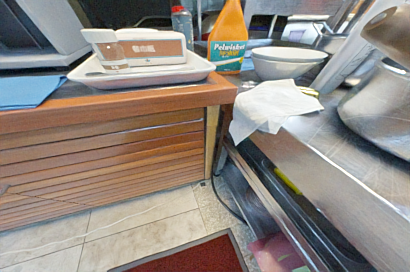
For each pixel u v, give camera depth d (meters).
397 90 0.135
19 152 0.248
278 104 0.246
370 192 0.128
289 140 0.200
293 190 0.358
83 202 0.543
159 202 0.807
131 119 0.257
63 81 0.249
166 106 0.232
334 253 0.261
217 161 0.736
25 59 0.269
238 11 0.291
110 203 0.651
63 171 0.333
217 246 0.648
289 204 0.331
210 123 0.329
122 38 0.271
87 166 0.344
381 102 0.148
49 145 0.254
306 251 0.256
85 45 0.412
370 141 0.165
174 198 0.820
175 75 0.224
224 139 0.492
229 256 0.621
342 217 0.176
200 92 0.228
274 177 0.367
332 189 0.162
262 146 0.294
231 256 0.621
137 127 0.279
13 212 0.449
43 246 0.641
